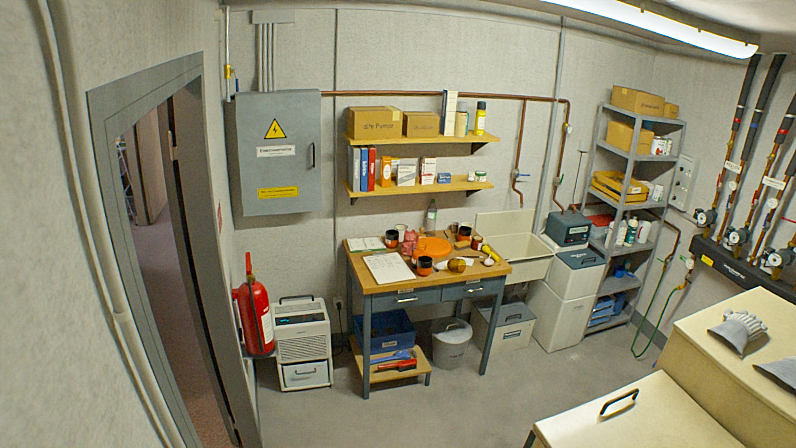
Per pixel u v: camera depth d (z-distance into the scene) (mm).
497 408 2520
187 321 3107
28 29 279
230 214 2228
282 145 2152
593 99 2763
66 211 347
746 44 1298
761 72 1970
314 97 2096
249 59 2044
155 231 4451
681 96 2593
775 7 909
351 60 2208
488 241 2952
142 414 481
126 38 520
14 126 260
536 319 3126
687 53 2454
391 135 2256
